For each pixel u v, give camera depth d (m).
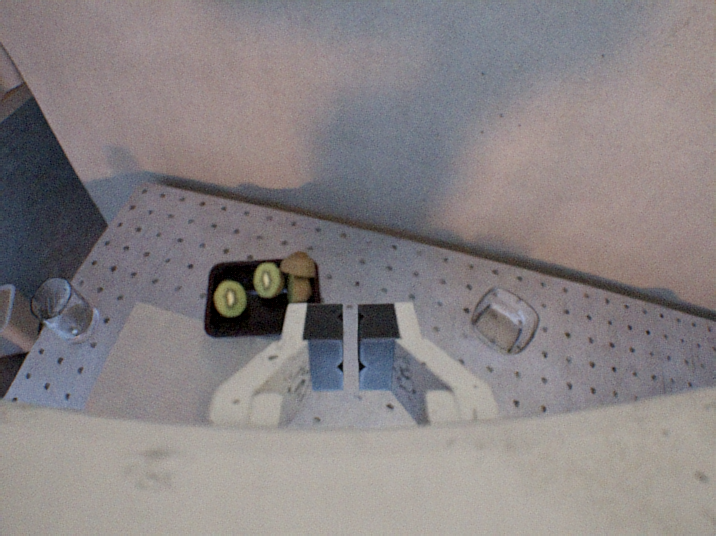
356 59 0.507
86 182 0.924
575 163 0.544
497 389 0.587
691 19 0.330
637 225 0.598
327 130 0.625
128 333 0.598
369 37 0.475
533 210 0.648
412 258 0.722
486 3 0.397
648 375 0.606
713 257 0.590
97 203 0.999
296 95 0.580
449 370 0.077
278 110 0.612
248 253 0.705
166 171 0.811
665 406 0.055
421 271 0.706
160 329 0.608
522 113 0.506
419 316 0.654
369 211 0.763
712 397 0.056
